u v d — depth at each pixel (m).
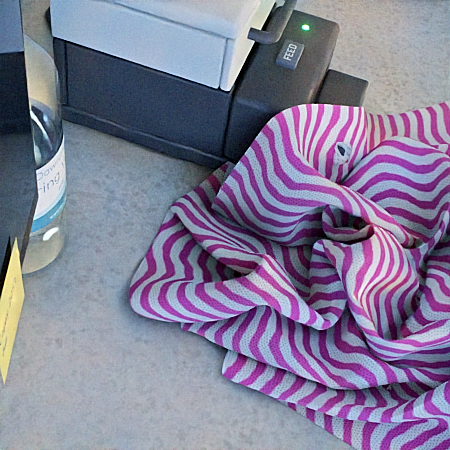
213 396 0.516
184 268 0.562
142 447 0.492
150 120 0.602
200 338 0.539
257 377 0.516
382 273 0.521
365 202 0.552
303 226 0.578
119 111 0.606
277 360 0.514
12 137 0.360
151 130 0.610
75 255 0.567
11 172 0.366
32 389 0.506
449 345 0.510
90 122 0.625
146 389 0.514
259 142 0.550
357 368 0.510
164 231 0.585
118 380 0.516
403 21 0.757
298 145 0.543
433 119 0.681
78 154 0.621
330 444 0.505
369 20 0.752
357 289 0.505
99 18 0.545
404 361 0.522
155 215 0.595
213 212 0.597
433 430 0.513
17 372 0.511
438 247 0.589
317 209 0.583
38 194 0.445
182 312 0.521
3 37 0.321
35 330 0.530
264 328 0.516
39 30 0.697
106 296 0.551
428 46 0.739
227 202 0.578
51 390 0.507
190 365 0.527
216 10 0.521
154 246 0.577
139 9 0.529
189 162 0.628
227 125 0.583
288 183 0.539
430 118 0.682
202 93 0.565
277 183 0.544
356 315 0.499
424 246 0.566
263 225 0.571
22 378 0.509
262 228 0.573
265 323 0.517
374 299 0.539
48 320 0.535
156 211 0.597
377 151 0.603
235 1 0.529
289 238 0.572
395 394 0.525
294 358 0.512
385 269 0.523
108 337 0.533
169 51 0.546
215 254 0.545
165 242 0.580
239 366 0.521
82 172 0.611
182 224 0.591
